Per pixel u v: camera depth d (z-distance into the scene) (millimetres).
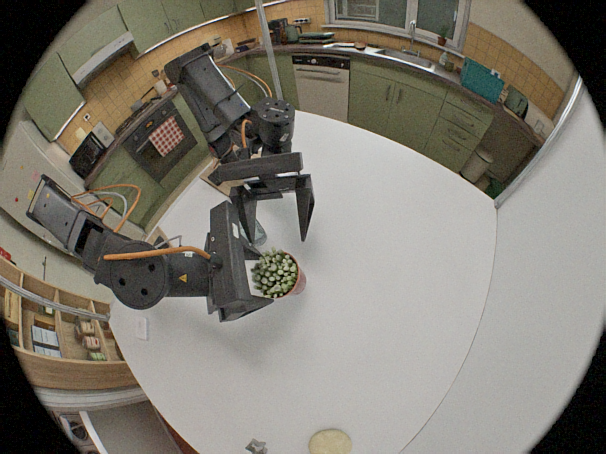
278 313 396
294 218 498
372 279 406
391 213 473
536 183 220
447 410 195
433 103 943
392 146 586
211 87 260
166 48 939
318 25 1162
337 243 454
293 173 280
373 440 222
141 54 720
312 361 341
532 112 419
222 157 513
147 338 368
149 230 1550
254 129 290
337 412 277
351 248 445
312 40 1127
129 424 369
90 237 119
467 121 848
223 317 218
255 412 287
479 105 683
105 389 322
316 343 358
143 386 297
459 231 422
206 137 442
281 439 247
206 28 1090
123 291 96
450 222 438
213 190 583
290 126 264
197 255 215
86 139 644
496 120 895
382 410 262
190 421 260
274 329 381
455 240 414
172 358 352
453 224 434
